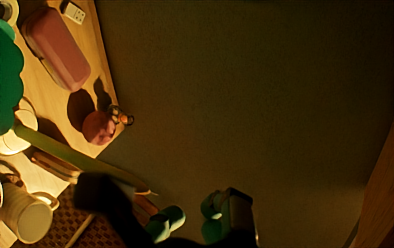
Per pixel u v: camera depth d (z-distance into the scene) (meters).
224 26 0.462
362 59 0.384
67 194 0.811
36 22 0.408
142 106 0.669
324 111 0.464
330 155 0.507
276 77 0.472
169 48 0.539
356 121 0.444
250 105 0.529
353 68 0.399
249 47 0.463
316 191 0.572
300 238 0.685
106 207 0.122
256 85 0.499
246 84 0.507
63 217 0.766
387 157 0.384
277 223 0.691
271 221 0.697
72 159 0.351
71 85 0.508
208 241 0.261
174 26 0.505
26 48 0.443
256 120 0.542
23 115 0.410
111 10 0.547
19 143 0.414
